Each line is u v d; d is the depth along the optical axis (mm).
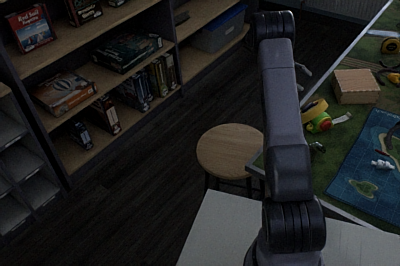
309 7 3616
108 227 2120
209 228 1026
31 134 1899
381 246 952
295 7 3712
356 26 3427
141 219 2144
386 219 1027
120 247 2022
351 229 993
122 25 2612
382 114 1337
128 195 2277
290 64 667
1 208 2148
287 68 665
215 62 3178
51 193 2203
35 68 1820
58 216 2200
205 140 1647
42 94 2138
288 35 680
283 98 650
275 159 616
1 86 1718
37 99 2127
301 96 2853
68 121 2320
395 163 1171
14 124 1915
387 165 1134
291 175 612
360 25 3398
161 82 2661
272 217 595
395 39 1575
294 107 645
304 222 590
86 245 2046
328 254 947
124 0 2271
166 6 2433
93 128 2557
